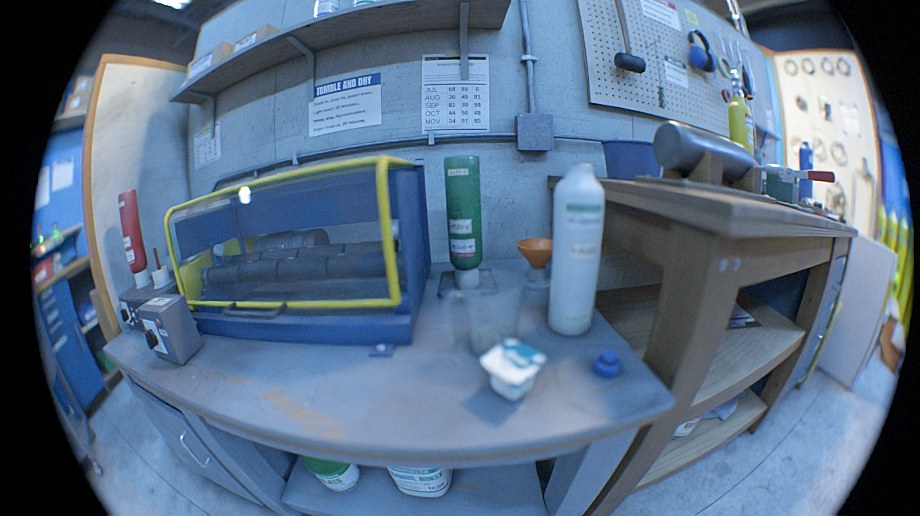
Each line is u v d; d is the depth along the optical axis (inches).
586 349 16.01
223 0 37.98
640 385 12.20
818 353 19.16
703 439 20.68
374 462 12.77
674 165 12.93
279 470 20.59
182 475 14.97
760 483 12.60
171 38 32.04
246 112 25.45
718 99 26.95
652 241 15.40
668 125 12.55
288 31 17.34
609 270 36.08
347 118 27.71
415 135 29.17
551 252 23.04
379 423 11.18
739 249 9.29
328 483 19.37
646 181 15.01
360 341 17.26
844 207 22.93
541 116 27.47
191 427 12.00
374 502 19.88
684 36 23.60
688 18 22.15
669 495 19.36
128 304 12.61
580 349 16.09
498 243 33.89
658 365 13.34
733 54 23.46
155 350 11.38
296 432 9.83
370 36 23.89
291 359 15.31
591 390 12.59
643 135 30.14
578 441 10.68
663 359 12.92
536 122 27.68
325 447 10.06
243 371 13.29
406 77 26.78
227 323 16.36
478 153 30.30
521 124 27.70
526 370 11.99
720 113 27.74
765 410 19.85
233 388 11.58
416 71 26.62
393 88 27.10
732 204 7.47
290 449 12.54
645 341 22.85
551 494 18.41
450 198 23.01
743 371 15.12
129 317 13.04
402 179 16.73
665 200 12.01
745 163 12.07
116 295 12.49
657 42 24.48
